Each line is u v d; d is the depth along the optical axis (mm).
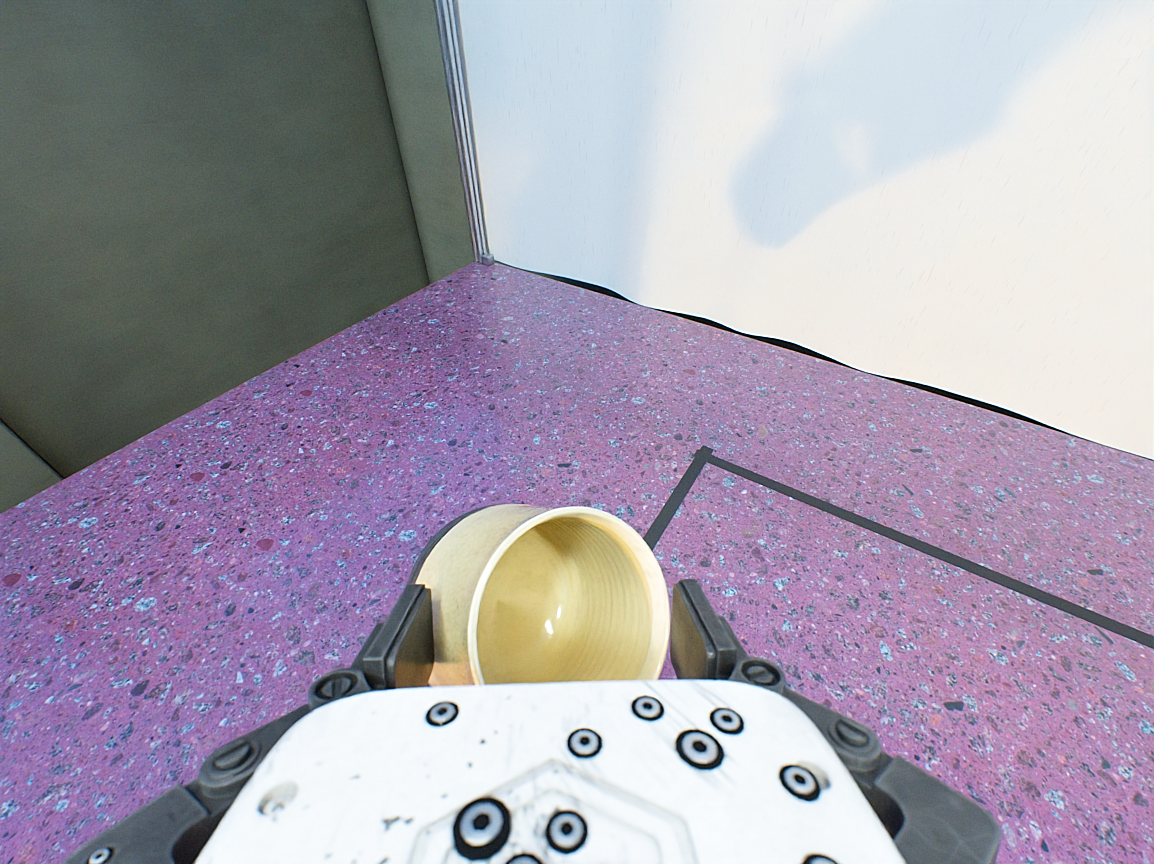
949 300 585
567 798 70
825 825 67
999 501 509
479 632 212
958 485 526
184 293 1143
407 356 713
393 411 620
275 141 1192
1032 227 507
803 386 659
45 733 346
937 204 534
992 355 598
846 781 75
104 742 342
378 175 1465
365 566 452
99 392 1068
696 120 621
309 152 1271
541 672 214
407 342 742
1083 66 421
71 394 1027
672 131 642
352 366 695
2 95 802
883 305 624
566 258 883
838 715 111
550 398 639
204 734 347
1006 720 354
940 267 566
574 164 765
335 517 495
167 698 365
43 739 343
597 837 65
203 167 1086
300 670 382
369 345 736
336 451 566
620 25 620
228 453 563
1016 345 579
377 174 1461
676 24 571
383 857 61
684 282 772
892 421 605
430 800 69
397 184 1532
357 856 61
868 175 566
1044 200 489
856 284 637
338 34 1225
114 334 1055
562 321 788
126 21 897
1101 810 312
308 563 454
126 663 384
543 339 747
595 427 597
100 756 336
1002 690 369
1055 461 552
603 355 715
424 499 512
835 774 75
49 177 886
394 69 1332
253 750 99
